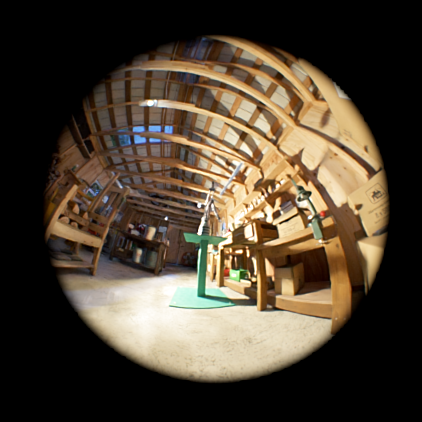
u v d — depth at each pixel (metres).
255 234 0.815
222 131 1.780
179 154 2.863
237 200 2.753
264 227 1.009
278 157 1.383
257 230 0.834
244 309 0.494
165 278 1.267
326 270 0.406
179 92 1.137
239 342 0.163
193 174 3.261
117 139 1.334
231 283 1.038
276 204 1.251
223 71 0.654
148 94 0.857
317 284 0.337
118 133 0.911
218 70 0.651
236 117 1.430
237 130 1.651
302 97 0.474
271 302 0.440
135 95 0.719
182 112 1.700
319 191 0.674
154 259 1.511
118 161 1.889
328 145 0.459
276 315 0.315
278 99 0.779
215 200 3.765
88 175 1.059
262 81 0.622
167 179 2.249
